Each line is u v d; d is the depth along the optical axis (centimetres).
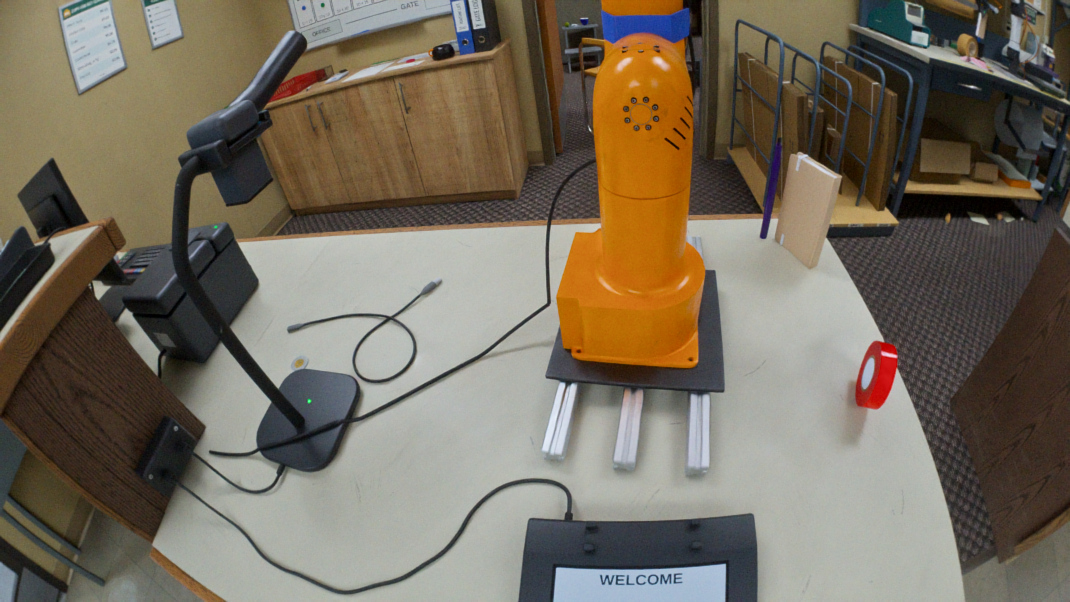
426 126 205.0
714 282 48.3
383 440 39.2
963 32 145.8
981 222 157.6
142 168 136.3
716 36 197.0
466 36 183.3
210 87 175.7
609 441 37.0
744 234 59.0
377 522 31.8
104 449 23.7
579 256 43.4
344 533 30.7
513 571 27.9
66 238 27.8
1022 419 54.4
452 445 38.4
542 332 49.3
